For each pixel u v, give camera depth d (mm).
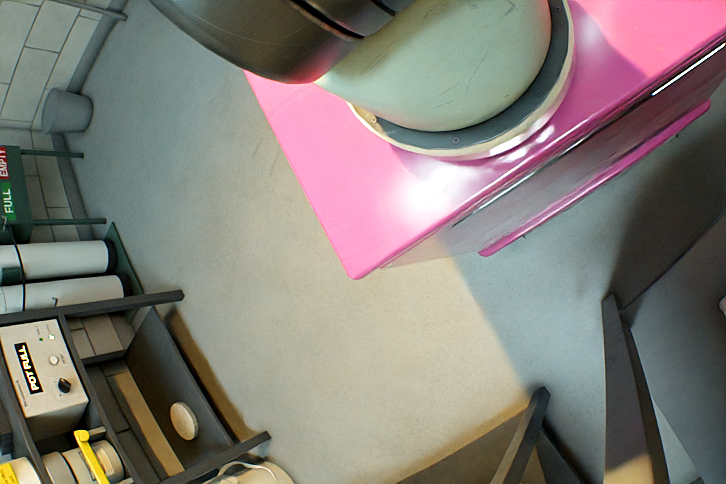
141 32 1580
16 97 1601
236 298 1314
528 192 423
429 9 197
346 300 1122
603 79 273
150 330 1350
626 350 418
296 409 1227
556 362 878
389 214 362
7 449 829
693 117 582
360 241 377
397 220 359
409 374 1048
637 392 298
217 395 1396
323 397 1176
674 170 735
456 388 992
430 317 1016
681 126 596
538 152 302
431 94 238
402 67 222
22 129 1767
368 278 1089
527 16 205
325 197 391
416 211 351
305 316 1188
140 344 1392
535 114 264
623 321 578
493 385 948
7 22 1252
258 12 130
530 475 811
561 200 665
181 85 1422
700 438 527
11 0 1183
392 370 1070
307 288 1179
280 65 155
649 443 217
